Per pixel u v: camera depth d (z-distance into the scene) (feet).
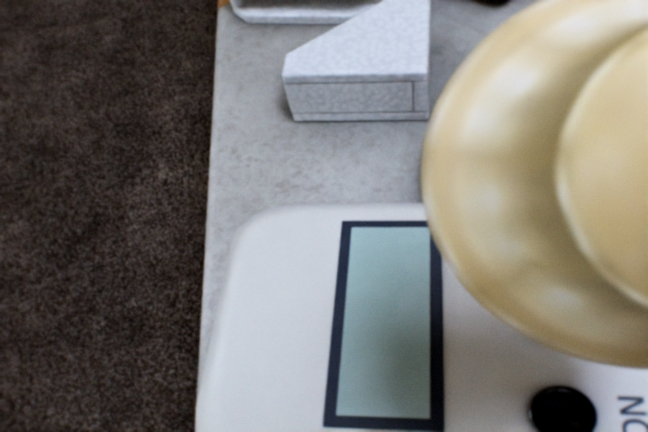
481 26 1.617
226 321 0.805
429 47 1.417
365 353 0.747
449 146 0.424
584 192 0.271
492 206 0.388
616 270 0.273
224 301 0.832
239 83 1.590
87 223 4.509
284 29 1.694
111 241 4.398
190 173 4.685
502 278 0.414
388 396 0.714
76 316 4.074
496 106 0.393
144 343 3.913
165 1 5.966
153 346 3.906
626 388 0.695
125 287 4.185
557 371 0.714
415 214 0.858
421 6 1.452
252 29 1.709
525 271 0.390
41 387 3.817
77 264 4.314
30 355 3.947
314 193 1.363
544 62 0.377
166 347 3.883
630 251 0.266
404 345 0.748
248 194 1.381
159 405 3.670
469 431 0.686
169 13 5.838
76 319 4.064
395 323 0.765
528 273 0.389
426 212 0.450
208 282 1.268
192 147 4.829
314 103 1.433
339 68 1.361
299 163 1.416
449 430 0.689
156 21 5.790
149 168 4.751
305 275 0.821
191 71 5.343
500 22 1.618
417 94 1.383
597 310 0.372
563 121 0.285
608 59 0.276
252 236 0.866
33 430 3.684
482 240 0.410
